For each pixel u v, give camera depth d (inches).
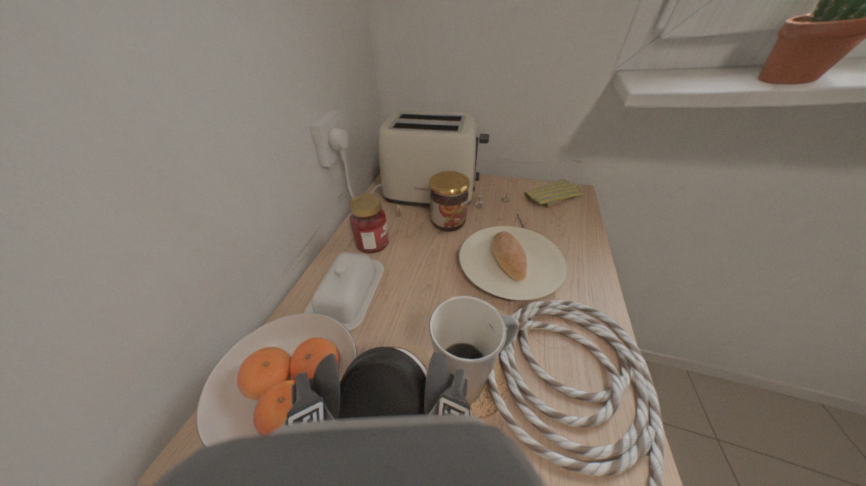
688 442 41.74
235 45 16.59
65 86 11.22
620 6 25.00
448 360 13.03
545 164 33.91
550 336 19.64
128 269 13.42
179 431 16.35
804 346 41.10
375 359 8.43
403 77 31.86
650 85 24.03
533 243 25.54
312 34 22.14
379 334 19.94
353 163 30.39
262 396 14.94
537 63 28.35
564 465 14.51
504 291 21.82
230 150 16.98
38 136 10.82
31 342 11.45
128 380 14.25
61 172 11.33
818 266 34.43
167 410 16.15
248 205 18.64
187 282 15.81
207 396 15.40
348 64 27.09
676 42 25.61
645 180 32.55
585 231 27.20
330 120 24.29
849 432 43.68
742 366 45.69
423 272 23.90
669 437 42.04
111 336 13.34
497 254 23.76
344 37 25.99
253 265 19.73
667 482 14.51
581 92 28.95
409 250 25.80
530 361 18.05
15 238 10.72
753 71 24.74
